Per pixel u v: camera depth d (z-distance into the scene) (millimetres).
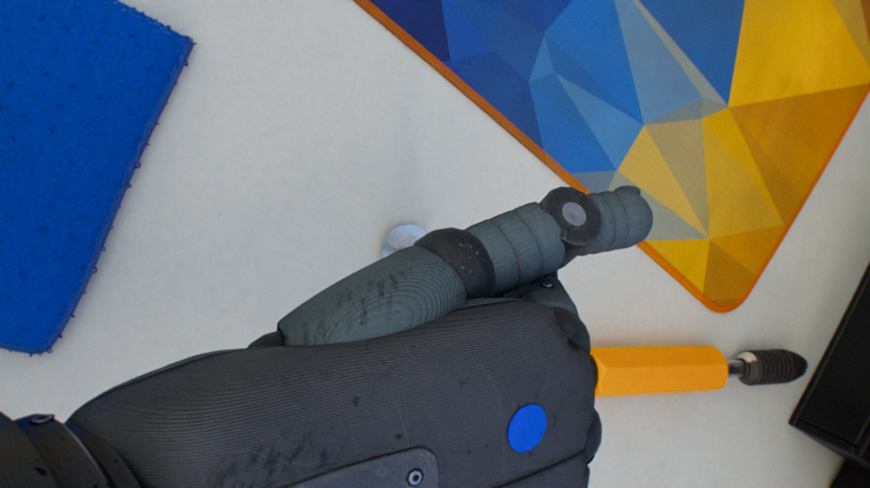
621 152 335
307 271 295
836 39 372
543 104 317
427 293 134
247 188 281
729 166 358
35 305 251
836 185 390
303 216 291
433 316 133
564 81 319
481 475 123
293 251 291
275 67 278
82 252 255
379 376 117
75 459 91
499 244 153
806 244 388
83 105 244
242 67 273
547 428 130
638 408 364
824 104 376
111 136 251
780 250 382
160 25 251
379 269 139
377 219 301
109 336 272
